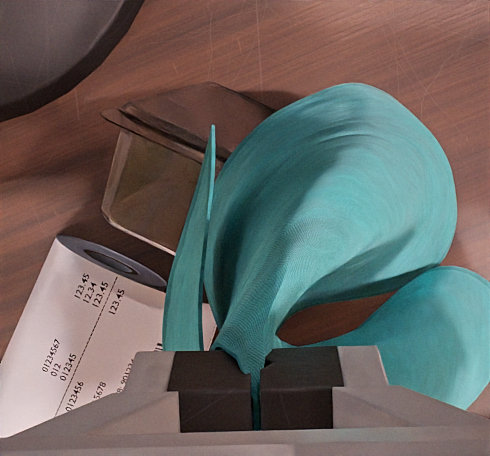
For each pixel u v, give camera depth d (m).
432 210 0.269
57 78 0.399
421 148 0.257
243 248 0.198
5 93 0.401
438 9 0.385
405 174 0.232
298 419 0.130
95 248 0.397
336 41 0.391
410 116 0.294
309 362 0.137
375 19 0.389
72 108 0.407
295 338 0.396
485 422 0.114
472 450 0.089
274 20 0.394
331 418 0.130
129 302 0.367
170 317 0.248
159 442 0.093
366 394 0.125
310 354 0.140
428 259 0.317
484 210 0.384
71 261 0.368
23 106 0.403
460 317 0.270
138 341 0.371
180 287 0.237
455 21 0.384
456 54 0.385
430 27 0.386
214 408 0.130
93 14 0.395
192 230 0.232
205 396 0.130
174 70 0.401
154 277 0.393
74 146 0.407
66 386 0.369
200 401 0.130
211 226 0.264
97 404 0.125
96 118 0.406
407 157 0.238
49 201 0.409
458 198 0.386
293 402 0.130
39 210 0.410
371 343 0.231
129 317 0.368
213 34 0.398
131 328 0.369
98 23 0.395
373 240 0.210
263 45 0.395
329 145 0.223
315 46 0.392
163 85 0.401
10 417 0.372
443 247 0.324
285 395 0.129
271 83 0.395
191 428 0.131
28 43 0.398
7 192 0.412
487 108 0.383
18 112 0.405
